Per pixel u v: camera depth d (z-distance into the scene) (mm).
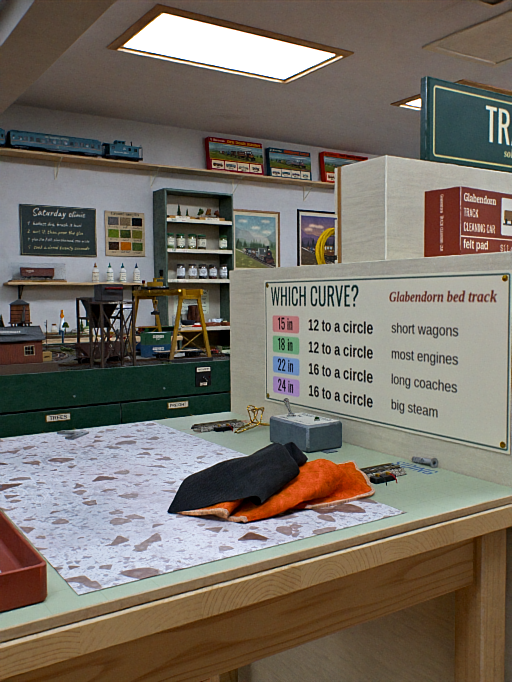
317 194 6978
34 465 1099
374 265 1176
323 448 1186
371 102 5359
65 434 1342
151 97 5174
